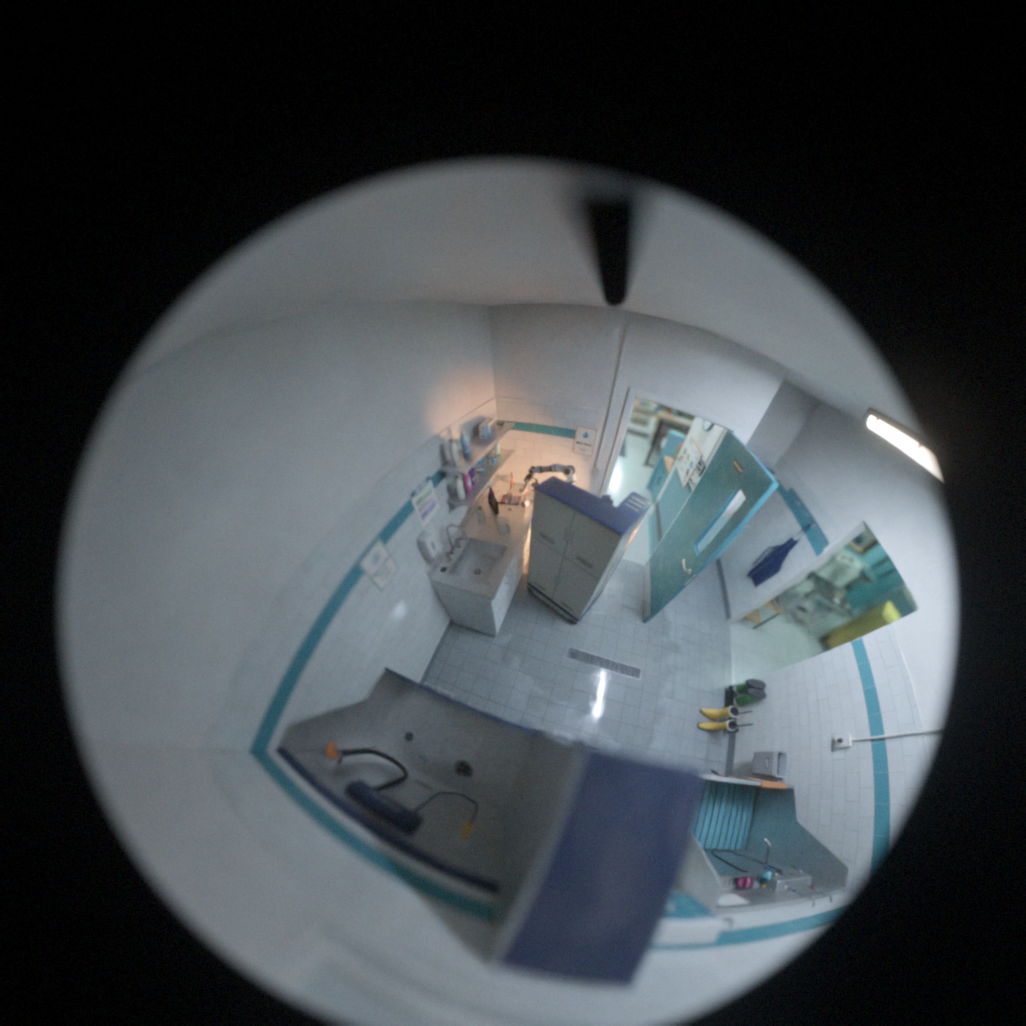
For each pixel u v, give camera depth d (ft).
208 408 0.866
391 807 2.663
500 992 0.547
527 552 9.185
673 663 7.697
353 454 2.788
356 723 4.510
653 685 7.373
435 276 1.247
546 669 7.899
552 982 0.647
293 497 2.191
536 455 7.341
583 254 0.805
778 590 5.709
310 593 2.884
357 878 1.286
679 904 1.366
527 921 1.003
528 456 7.478
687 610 8.750
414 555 5.265
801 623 7.965
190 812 0.710
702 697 6.956
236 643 1.894
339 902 0.925
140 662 0.809
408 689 6.254
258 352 0.968
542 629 8.626
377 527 3.849
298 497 2.258
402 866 1.753
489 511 7.565
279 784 1.919
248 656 2.053
